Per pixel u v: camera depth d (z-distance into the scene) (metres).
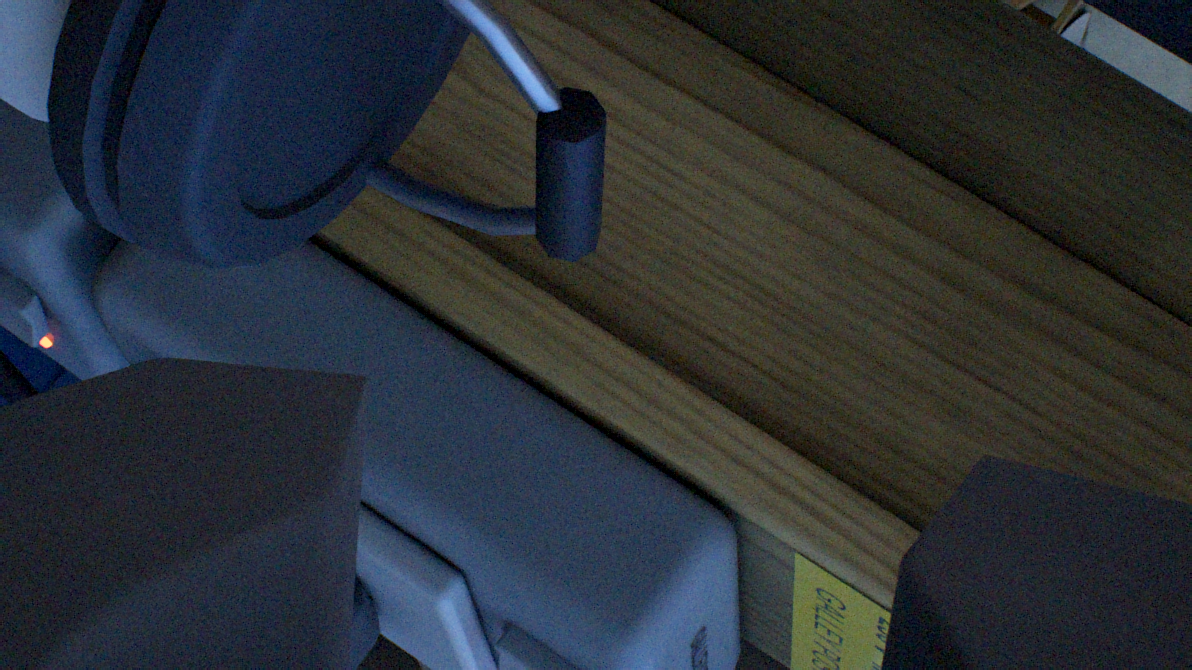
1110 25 5.044
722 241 0.583
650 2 0.610
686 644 0.556
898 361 0.568
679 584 0.538
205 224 0.467
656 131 0.595
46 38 0.468
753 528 0.549
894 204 0.583
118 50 0.446
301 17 0.460
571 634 0.540
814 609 0.569
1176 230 0.590
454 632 0.571
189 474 0.122
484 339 0.565
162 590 0.108
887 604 0.534
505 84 0.603
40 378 0.725
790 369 0.569
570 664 0.564
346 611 0.145
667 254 0.583
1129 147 0.599
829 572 0.540
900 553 0.537
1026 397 0.562
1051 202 0.595
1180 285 0.584
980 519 0.129
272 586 0.118
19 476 0.119
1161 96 0.604
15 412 0.130
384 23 0.491
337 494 0.124
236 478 0.122
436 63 0.517
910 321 0.571
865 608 0.543
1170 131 0.600
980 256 0.576
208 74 0.442
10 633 0.100
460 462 0.552
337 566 0.130
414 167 0.596
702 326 0.575
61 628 0.101
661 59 0.602
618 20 0.607
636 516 0.544
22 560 0.108
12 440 0.125
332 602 0.129
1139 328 0.566
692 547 0.540
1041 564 0.123
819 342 0.571
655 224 0.586
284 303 0.570
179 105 0.445
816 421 0.564
